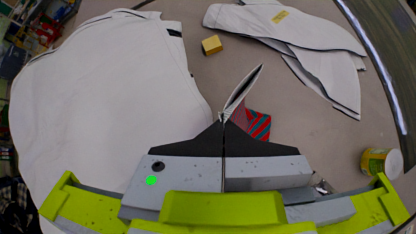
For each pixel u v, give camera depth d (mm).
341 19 403
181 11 519
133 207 51
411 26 324
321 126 375
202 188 58
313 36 369
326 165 356
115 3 623
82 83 310
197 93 306
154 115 273
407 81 318
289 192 63
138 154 259
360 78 367
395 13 350
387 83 340
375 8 375
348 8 400
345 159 346
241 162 68
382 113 336
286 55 421
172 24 351
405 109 311
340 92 361
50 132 288
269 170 63
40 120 266
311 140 375
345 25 398
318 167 360
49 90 269
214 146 83
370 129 340
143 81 283
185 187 58
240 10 438
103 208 58
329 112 376
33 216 751
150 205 51
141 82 282
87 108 290
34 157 273
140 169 66
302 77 402
